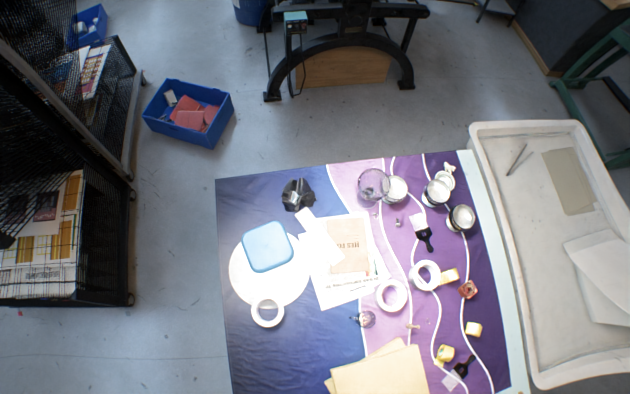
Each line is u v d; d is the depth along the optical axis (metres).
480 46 2.878
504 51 2.883
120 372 1.722
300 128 2.417
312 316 1.089
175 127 2.187
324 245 1.183
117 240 1.886
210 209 2.166
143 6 3.098
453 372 0.998
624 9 2.017
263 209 1.238
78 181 1.586
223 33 2.842
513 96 2.624
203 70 2.652
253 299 1.109
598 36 2.234
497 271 1.143
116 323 1.849
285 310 1.096
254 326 1.073
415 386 0.905
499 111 2.540
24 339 1.747
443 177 1.288
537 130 1.465
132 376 1.719
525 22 2.842
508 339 1.034
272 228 1.184
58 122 1.303
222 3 3.044
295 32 1.798
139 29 2.923
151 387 1.701
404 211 1.239
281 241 1.166
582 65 2.368
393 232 1.207
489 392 0.955
